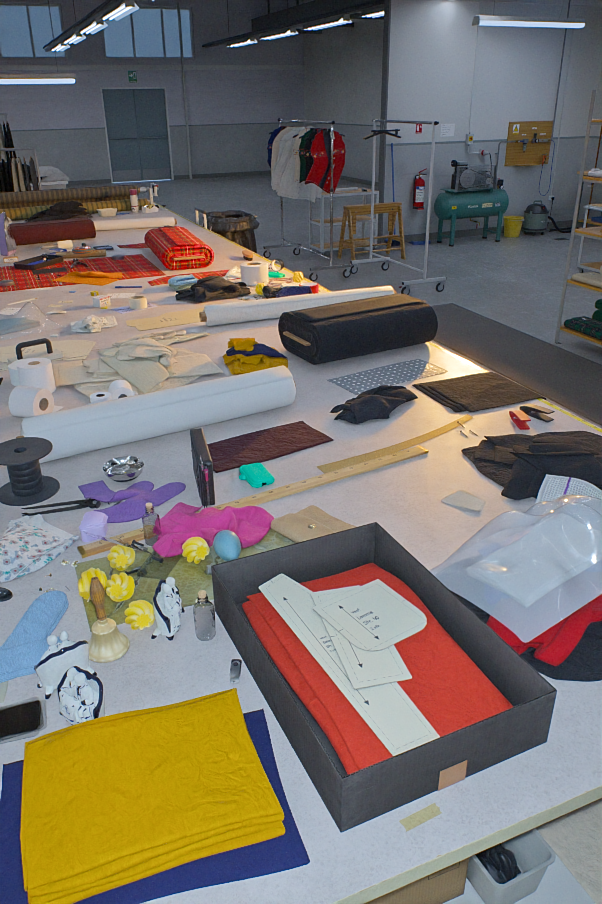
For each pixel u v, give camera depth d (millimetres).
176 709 1116
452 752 1029
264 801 969
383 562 1522
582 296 7195
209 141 18535
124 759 1034
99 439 2045
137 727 1084
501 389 2478
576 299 7093
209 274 4207
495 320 6469
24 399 2274
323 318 2716
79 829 932
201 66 17685
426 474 1941
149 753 1043
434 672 1202
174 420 2142
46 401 2331
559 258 8886
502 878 1501
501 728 1057
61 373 2669
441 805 1033
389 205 8785
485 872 1437
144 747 1052
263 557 1427
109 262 4569
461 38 9140
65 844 916
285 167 8176
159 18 17061
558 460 1886
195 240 4422
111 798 975
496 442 2073
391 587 1402
